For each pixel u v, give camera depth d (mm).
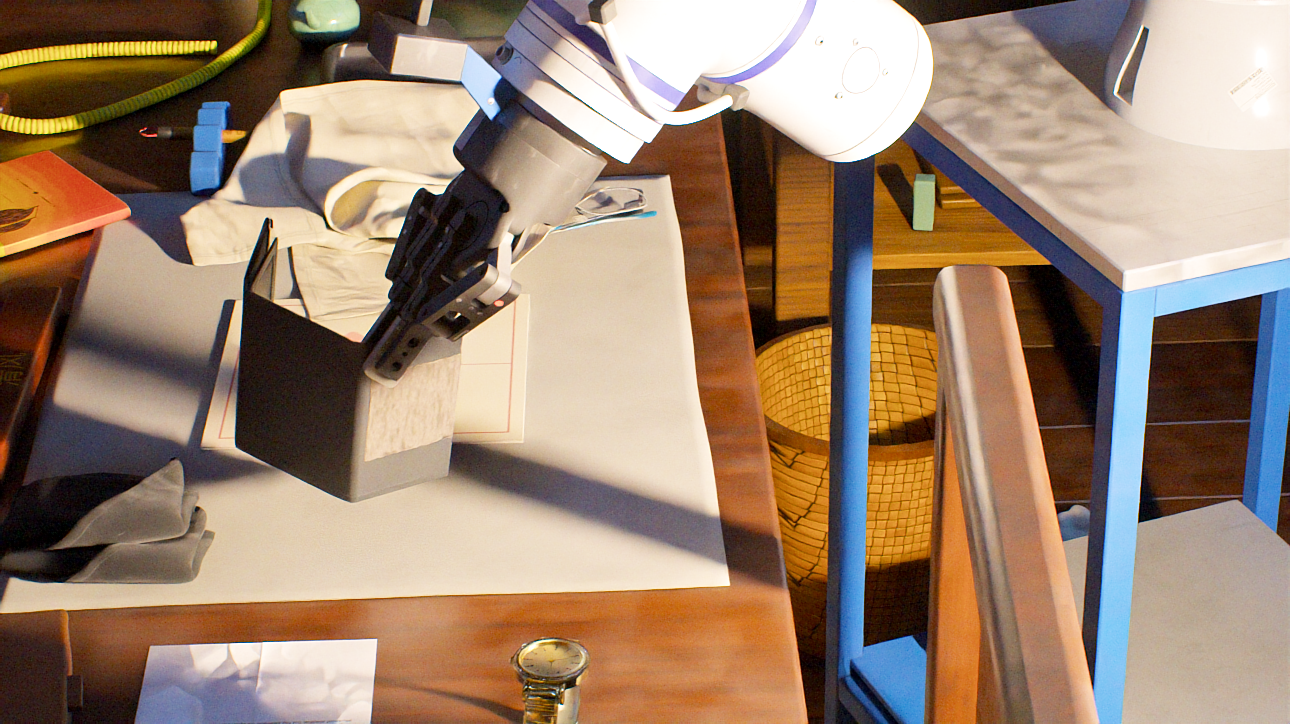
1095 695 2073
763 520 1681
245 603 1609
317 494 1709
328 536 1667
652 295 1936
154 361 1862
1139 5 2123
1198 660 2354
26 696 1471
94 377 1844
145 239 2026
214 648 1568
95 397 1820
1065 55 2251
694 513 1684
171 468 1674
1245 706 2295
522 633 1578
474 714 1510
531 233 1977
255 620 1593
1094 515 2019
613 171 2122
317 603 1608
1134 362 1948
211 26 2397
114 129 2207
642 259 1985
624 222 2038
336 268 1977
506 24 2389
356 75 2254
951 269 1500
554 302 1929
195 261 1982
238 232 2002
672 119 1546
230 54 2312
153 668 1551
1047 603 1215
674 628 1581
